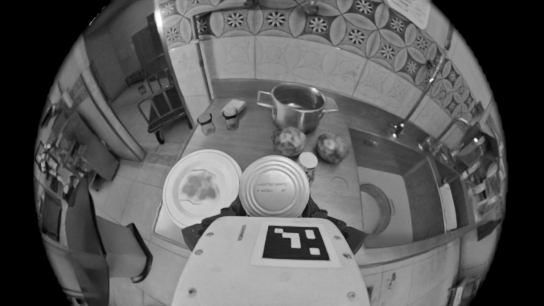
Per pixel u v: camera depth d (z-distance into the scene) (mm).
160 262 977
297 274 55
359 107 566
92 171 1136
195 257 65
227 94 619
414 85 364
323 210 140
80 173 950
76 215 368
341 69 454
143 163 1471
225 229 93
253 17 310
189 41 378
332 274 54
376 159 719
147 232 1094
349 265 59
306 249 72
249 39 397
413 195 665
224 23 327
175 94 1728
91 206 459
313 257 65
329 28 311
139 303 679
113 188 1263
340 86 526
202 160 424
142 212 1183
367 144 625
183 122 1815
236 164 414
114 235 708
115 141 1089
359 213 396
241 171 412
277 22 326
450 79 185
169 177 384
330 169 465
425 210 533
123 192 1258
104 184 1268
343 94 538
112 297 551
